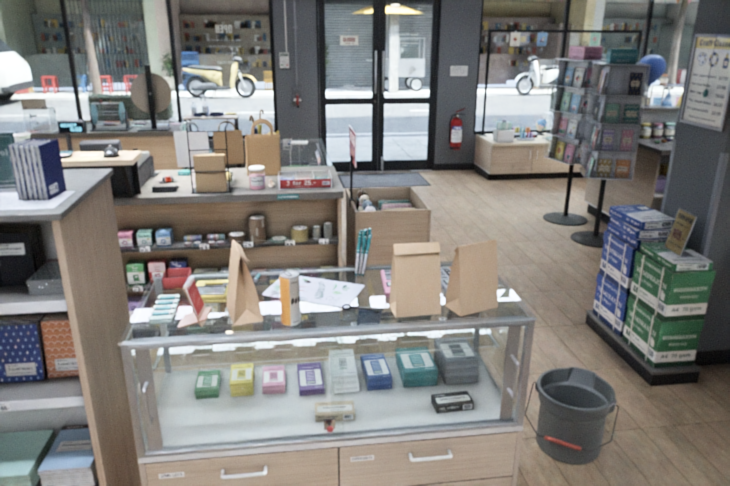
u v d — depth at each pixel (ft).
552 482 8.091
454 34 23.824
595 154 16.310
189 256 11.419
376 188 13.305
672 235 10.210
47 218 4.888
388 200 13.228
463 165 25.702
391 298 6.070
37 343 5.703
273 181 11.654
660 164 17.721
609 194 18.433
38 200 5.203
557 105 18.144
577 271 15.108
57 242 4.998
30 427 6.379
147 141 17.117
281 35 22.953
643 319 10.517
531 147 23.582
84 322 5.435
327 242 11.321
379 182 23.546
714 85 9.671
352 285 6.577
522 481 8.106
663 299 9.940
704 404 9.789
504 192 22.295
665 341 10.118
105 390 5.957
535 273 14.970
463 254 5.795
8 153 5.554
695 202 10.269
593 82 16.321
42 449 6.100
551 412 8.294
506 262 15.658
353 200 12.319
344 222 18.777
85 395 5.507
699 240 10.208
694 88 10.144
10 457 5.978
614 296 11.435
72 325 5.261
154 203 10.584
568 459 8.380
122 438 6.470
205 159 10.640
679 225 10.075
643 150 16.590
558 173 24.361
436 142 25.216
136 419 5.664
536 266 15.409
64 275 5.100
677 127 10.658
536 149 23.639
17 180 5.147
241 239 11.121
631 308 10.863
